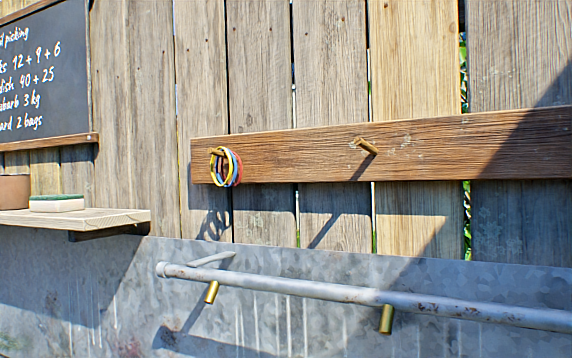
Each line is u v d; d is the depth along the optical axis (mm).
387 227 589
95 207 935
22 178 929
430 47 551
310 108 645
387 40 580
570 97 473
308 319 648
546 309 401
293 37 659
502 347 509
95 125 915
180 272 637
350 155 583
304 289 527
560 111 455
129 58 867
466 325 530
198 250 760
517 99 501
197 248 761
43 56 979
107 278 898
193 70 765
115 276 884
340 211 625
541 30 486
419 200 565
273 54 675
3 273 1131
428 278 552
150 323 833
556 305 479
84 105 903
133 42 846
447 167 517
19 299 1092
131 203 866
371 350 596
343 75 616
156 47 812
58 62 948
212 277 604
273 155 648
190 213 780
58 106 954
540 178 468
